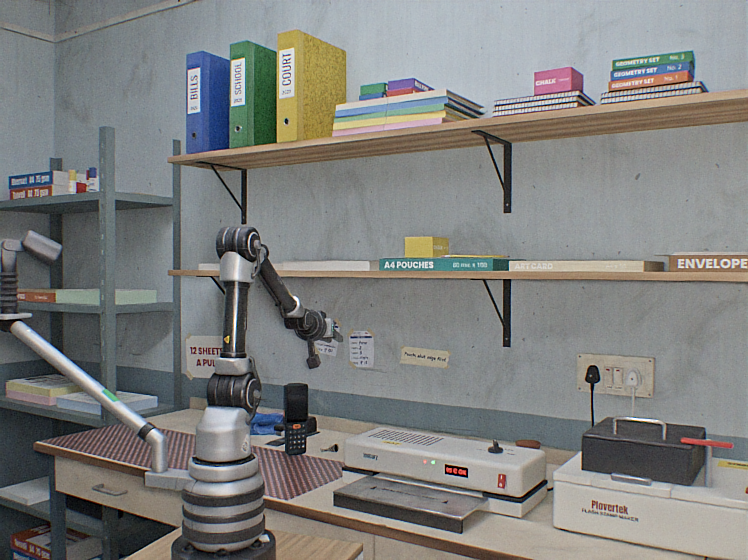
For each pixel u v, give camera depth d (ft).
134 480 5.986
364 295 7.026
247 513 3.761
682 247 5.435
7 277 4.294
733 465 4.549
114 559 7.642
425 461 4.991
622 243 5.680
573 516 4.364
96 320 9.318
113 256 7.602
